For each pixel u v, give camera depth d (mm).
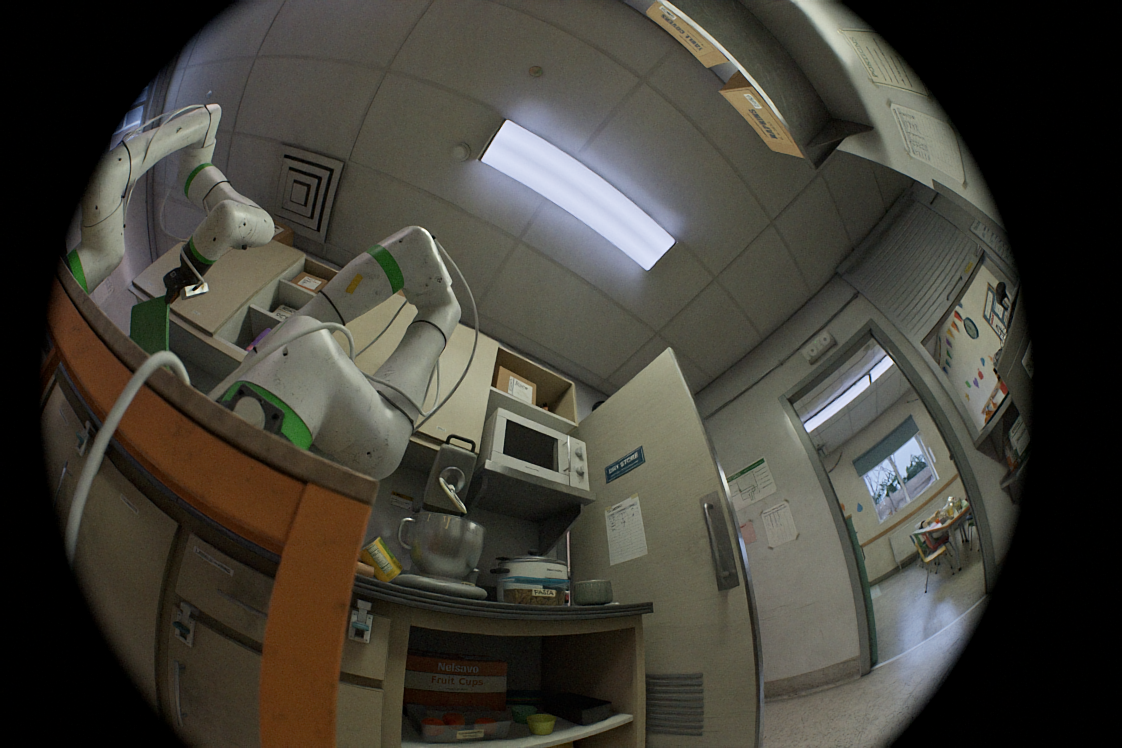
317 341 310
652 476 1180
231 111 535
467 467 928
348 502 129
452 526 646
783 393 1734
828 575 946
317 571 99
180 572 190
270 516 99
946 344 1202
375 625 400
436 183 1327
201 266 320
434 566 599
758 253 1498
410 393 503
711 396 2380
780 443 1644
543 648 999
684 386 1213
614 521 1254
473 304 662
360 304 518
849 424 2947
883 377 2166
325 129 947
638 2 430
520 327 2084
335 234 1486
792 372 1712
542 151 1157
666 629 770
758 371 2007
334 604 94
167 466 66
